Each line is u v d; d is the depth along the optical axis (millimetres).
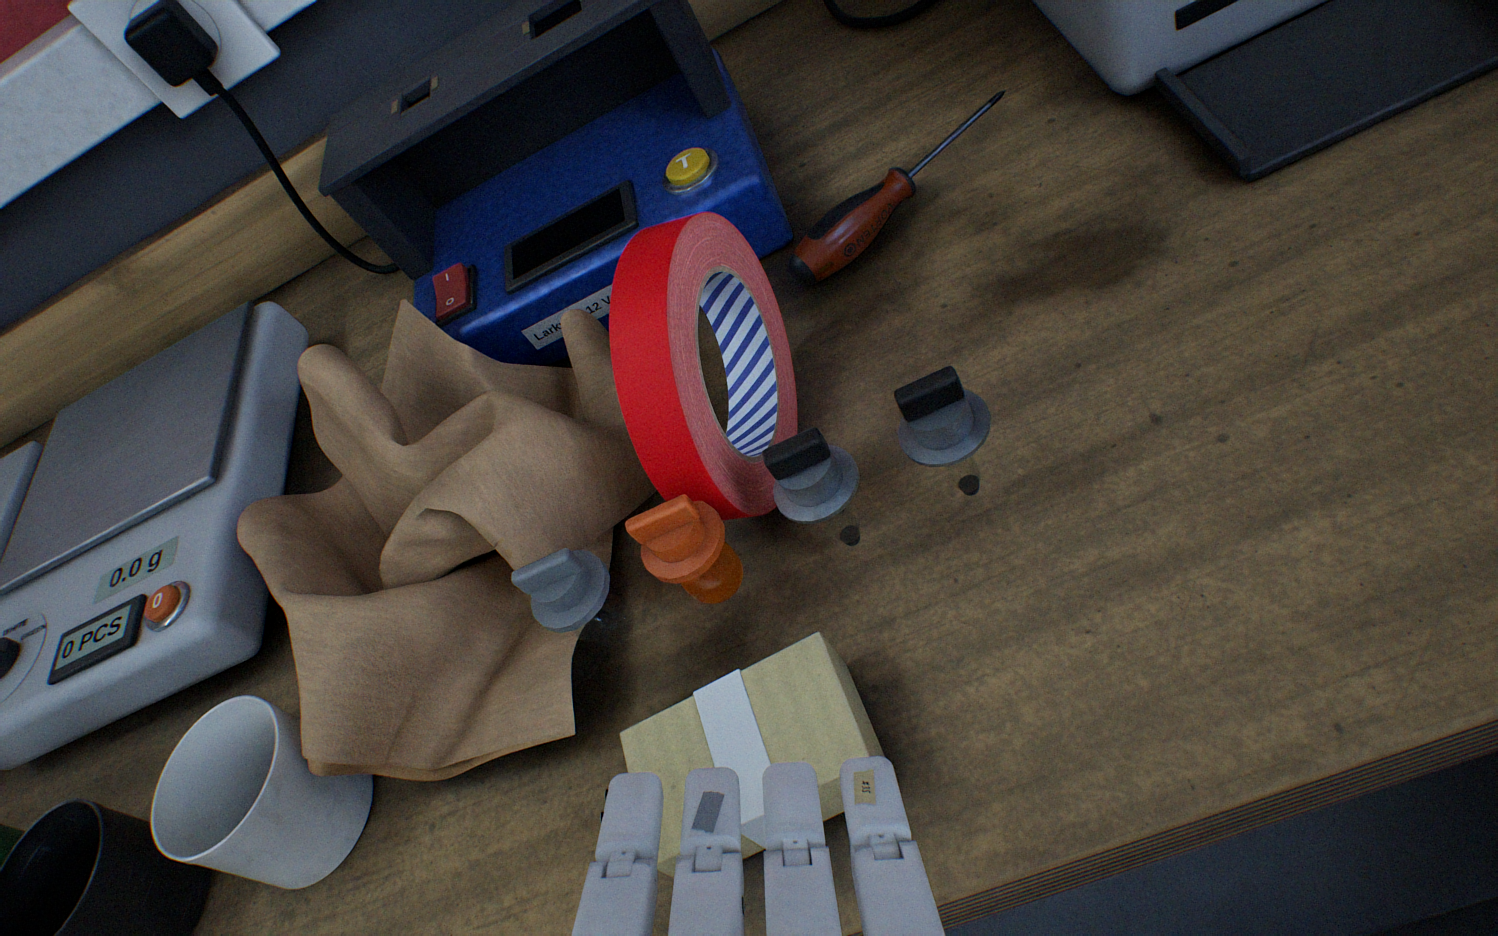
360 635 398
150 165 690
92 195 698
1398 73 403
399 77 548
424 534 396
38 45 592
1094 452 375
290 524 473
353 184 519
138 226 723
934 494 396
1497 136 374
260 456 570
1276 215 398
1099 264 424
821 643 346
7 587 575
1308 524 326
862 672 367
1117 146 458
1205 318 386
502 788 409
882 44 586
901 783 338
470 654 441
